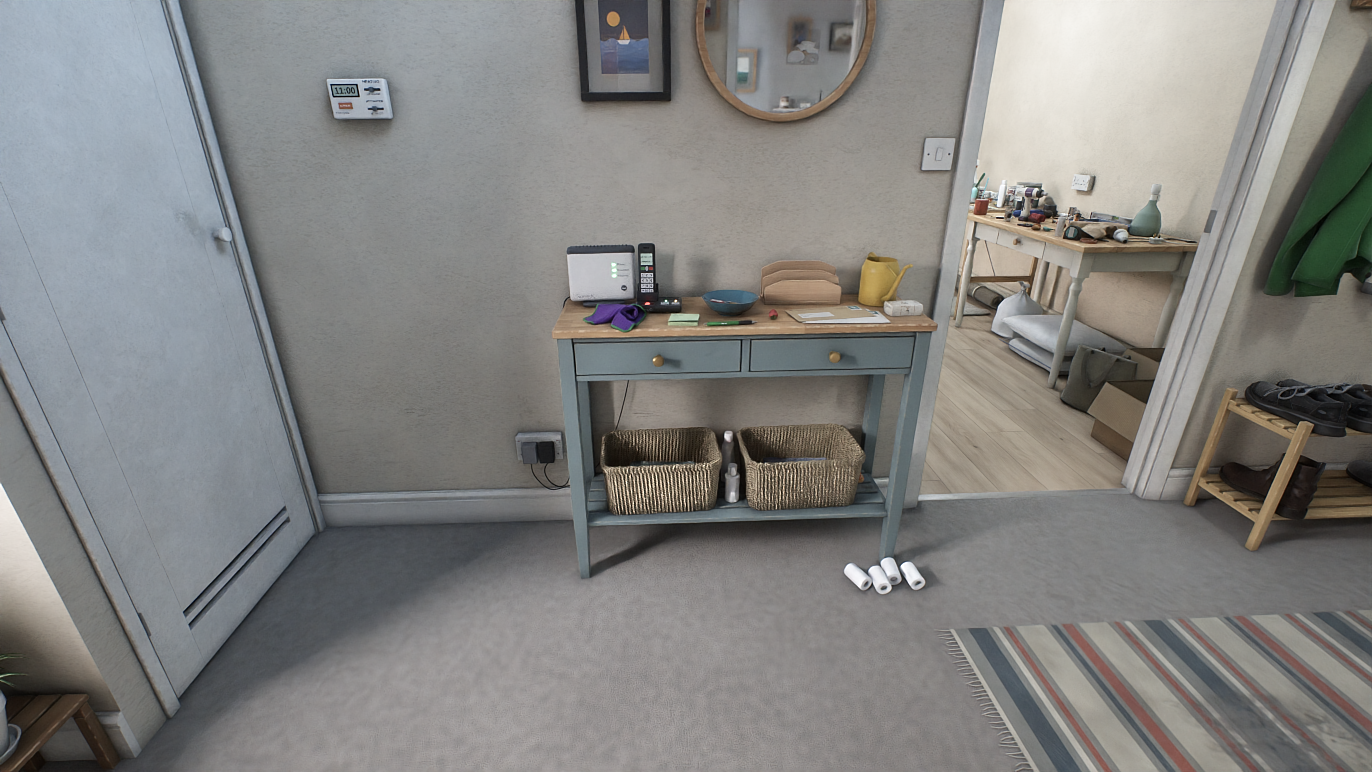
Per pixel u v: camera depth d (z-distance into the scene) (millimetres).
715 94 1627
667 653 1579
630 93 1599
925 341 1586
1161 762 1289
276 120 1604
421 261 1767
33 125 1132
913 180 1738
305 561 1923
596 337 1534
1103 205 3568
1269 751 1308
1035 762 1293
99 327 1261
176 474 1456
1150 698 1435
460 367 1901
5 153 1081
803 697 1454
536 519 2116
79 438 1211
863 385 1988
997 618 1682
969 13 1577
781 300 1730
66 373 1187
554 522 2108
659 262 1799
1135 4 3288
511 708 1431
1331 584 1791
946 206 1771
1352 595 1747
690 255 1795
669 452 1976
